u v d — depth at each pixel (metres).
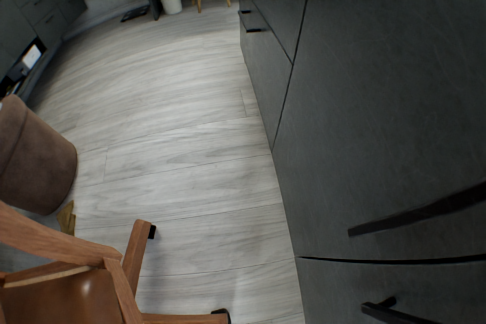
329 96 0.209
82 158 0.750
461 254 0.064
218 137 0.757
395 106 0.113
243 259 0.595
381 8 0.087
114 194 0.682
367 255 0.174
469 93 0.050
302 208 0.386
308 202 0.347
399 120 0.112
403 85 0.099
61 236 0.177
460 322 0.051
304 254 0.404
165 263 0.591
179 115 0.806
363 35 0.119
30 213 0.650
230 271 0.582
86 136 0.796
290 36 0.267
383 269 0.146
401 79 0.099
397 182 0.126
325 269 0.292
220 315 0.453
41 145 0.497
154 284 0.564
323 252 0.298
